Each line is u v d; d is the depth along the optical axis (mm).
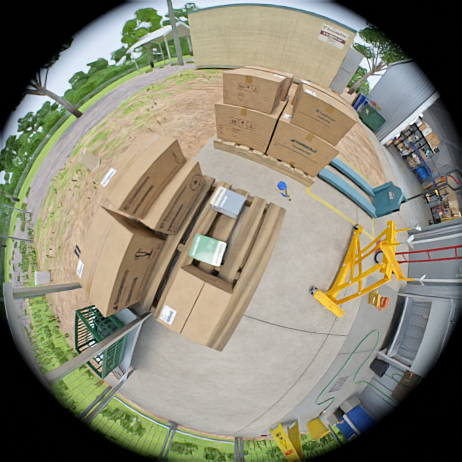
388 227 462
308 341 647
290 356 613
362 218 947
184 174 552
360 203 913
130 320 508
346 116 340
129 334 475
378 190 873
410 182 1494
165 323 432
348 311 697
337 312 623
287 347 643
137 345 594
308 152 710
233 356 628
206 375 559
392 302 642
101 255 379
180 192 568
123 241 402
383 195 803
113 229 413
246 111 627
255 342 666
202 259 597
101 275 356
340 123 400
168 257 679
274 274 807
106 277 356
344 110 352
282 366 584
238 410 391
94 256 374
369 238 888
